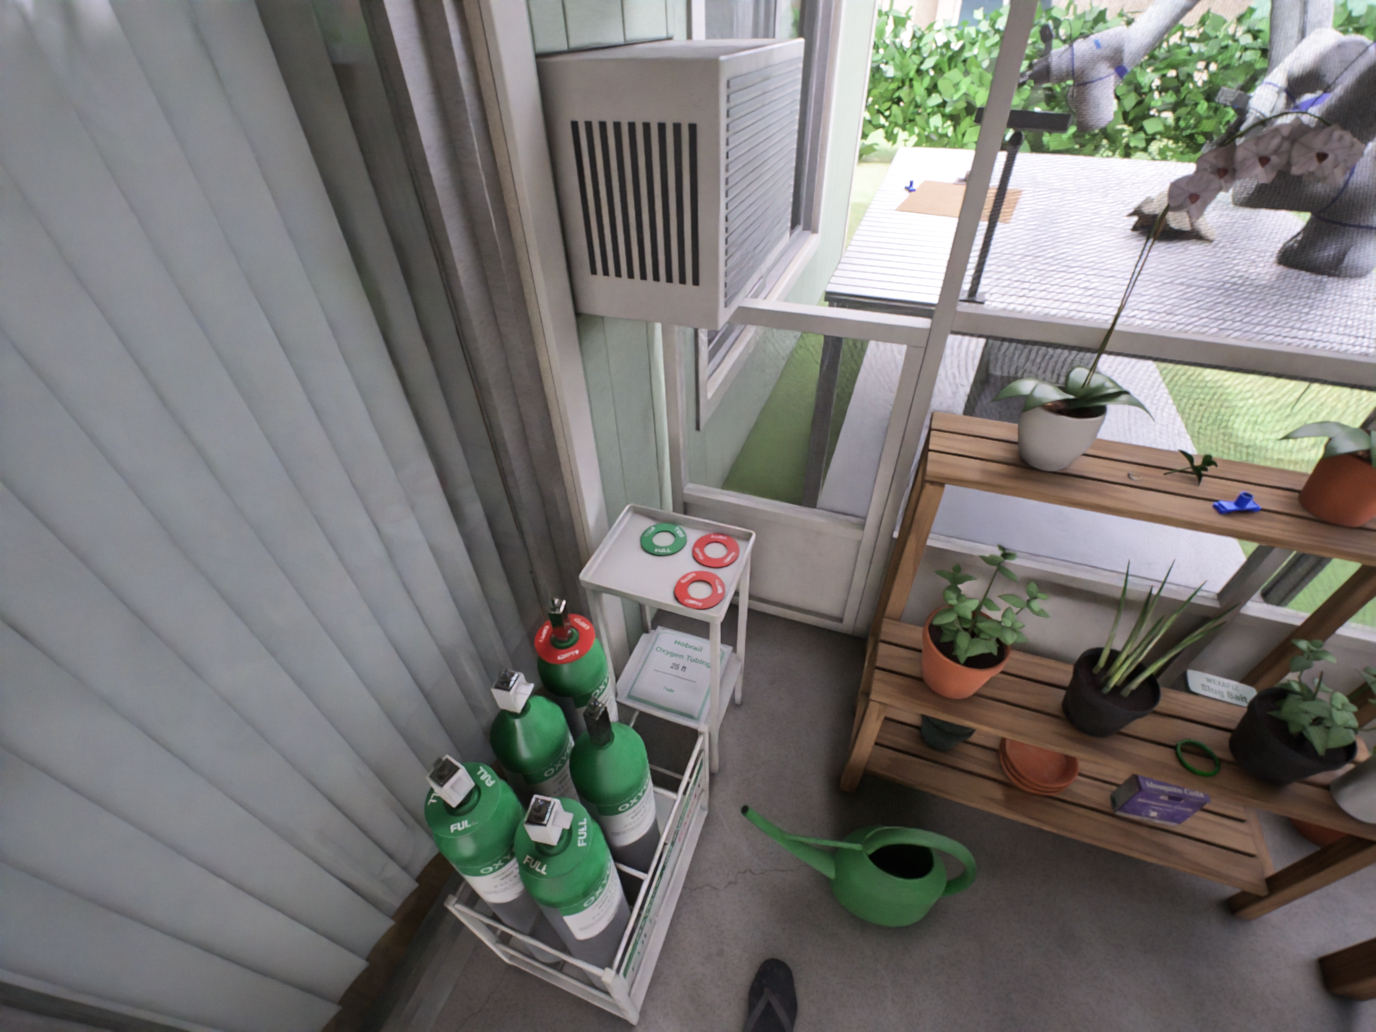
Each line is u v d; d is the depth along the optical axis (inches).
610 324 44.10
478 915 34.39
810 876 49.32
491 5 25.67
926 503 40.90
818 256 127.84
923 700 43.31
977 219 37.67
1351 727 33.75
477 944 46.15
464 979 44.43
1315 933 44.74
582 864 27.49
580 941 32.20
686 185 31.70
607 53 32.18
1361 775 35.23
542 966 40.21
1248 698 45.73
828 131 106.98
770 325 47.32
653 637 57.88
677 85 28.78
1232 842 45.47
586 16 33.02
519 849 26.88
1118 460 40.39
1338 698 32.53
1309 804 36.73
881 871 42.37
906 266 58.19
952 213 71.91
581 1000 43.35
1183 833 46.17
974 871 41.74
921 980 43.71
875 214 72.49
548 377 38.46
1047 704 42.75
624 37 37.31
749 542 45.95
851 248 62.72
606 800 31.05
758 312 46.97
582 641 35.66
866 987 43.50
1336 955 41.98
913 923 46.51
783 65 36.81
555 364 37.56
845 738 58.54
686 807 42.72
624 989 35.36
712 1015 42.52
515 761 32.13
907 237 65.26
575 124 31.59
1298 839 49.96
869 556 59.36
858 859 43.86
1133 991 42.64
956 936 45.75
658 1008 42.90
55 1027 19.18
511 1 26.68
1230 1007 41.63
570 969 43.68
